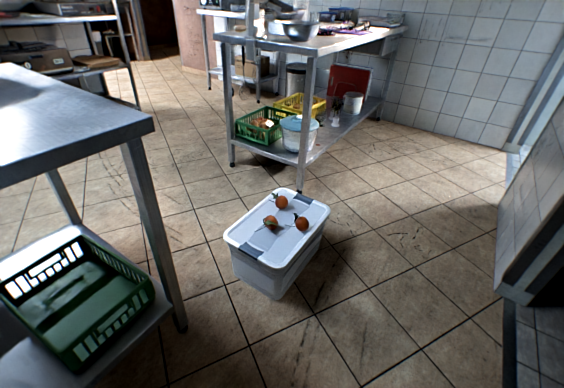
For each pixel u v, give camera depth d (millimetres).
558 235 1100
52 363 854
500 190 2072
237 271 1322
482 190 2063
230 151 2109
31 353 874
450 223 1750
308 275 1392
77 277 1088
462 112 2682
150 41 5816
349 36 1787
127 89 3678
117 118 635
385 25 2257
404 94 2893
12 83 814
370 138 2723
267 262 1112
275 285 1338
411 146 2614
